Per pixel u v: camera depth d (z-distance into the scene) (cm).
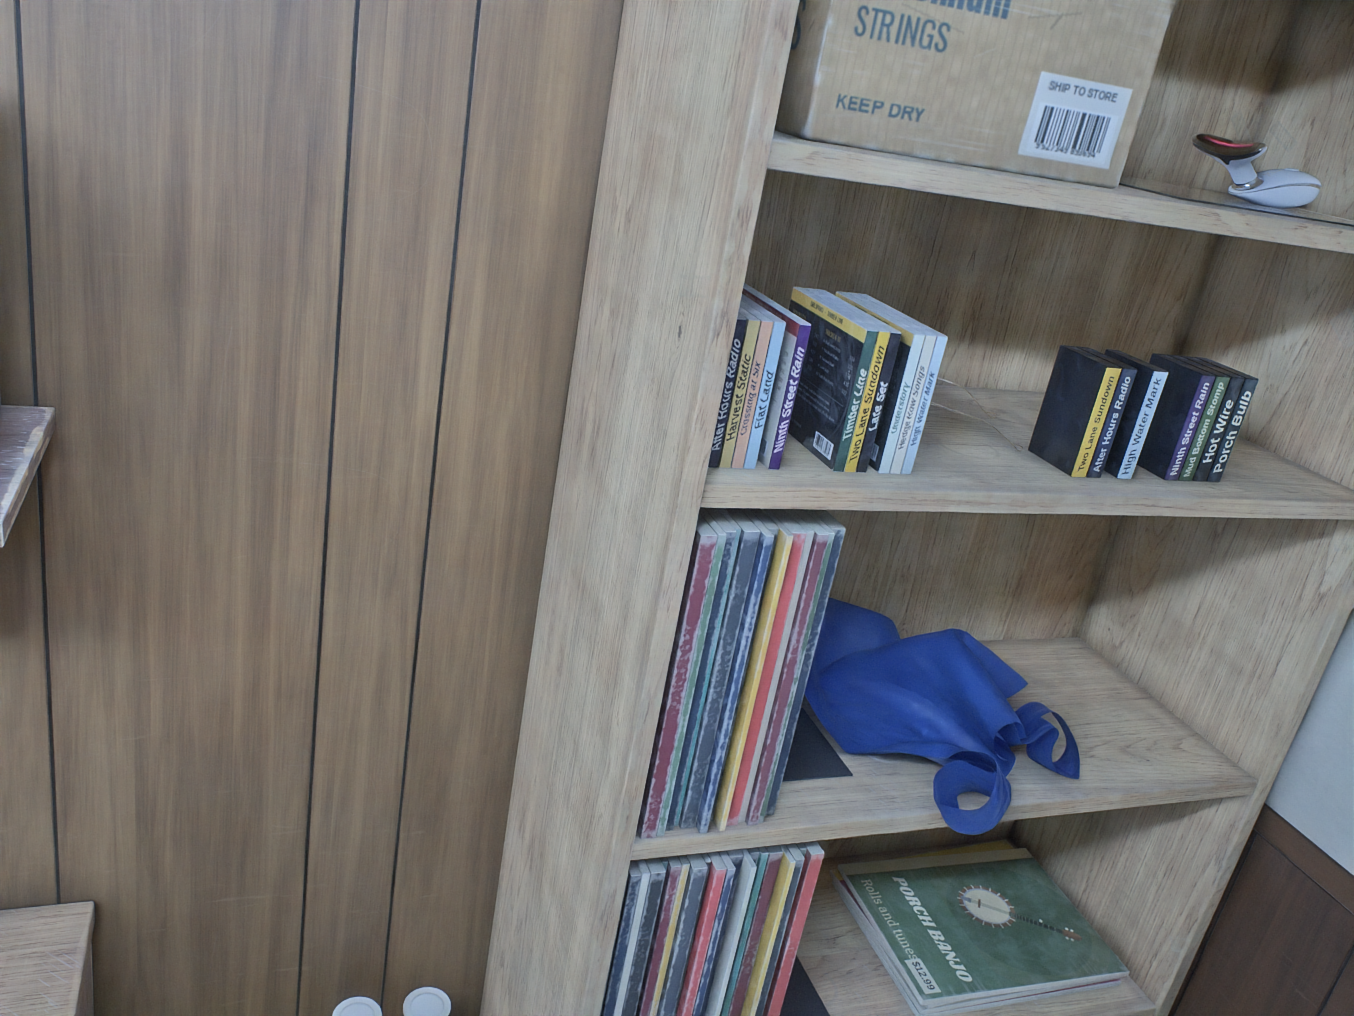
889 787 111.9
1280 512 107.8
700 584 88.9
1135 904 141.6
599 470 102.7
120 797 115.6
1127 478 104.9
